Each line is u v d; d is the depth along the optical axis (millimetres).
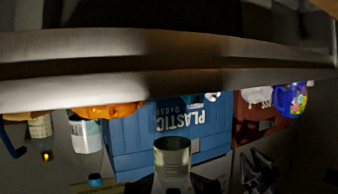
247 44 280
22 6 549
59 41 164
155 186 884
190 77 201
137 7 766
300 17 1423
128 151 445
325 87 1286
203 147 552
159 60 215
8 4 518
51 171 661
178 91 196
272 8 1197
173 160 276
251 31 1101
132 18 762
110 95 165
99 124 350
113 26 730
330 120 1247
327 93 1271
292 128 1500
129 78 172
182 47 227
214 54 251
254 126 660
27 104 132
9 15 528
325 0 274
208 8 933
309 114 1447
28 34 148
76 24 662
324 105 1302
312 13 1300
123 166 443
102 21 707
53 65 164
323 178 1255
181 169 282
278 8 1236
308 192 1388
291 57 351
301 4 1163
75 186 710
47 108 141
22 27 563
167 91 191
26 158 609
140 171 465
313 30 1326
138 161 460
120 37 192
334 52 531
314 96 1394
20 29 560
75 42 172
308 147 1447
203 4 916
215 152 578
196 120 528
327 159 1248
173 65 224
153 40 210
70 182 702
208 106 542
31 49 152
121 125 430
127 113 208
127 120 437
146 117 459
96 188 756
